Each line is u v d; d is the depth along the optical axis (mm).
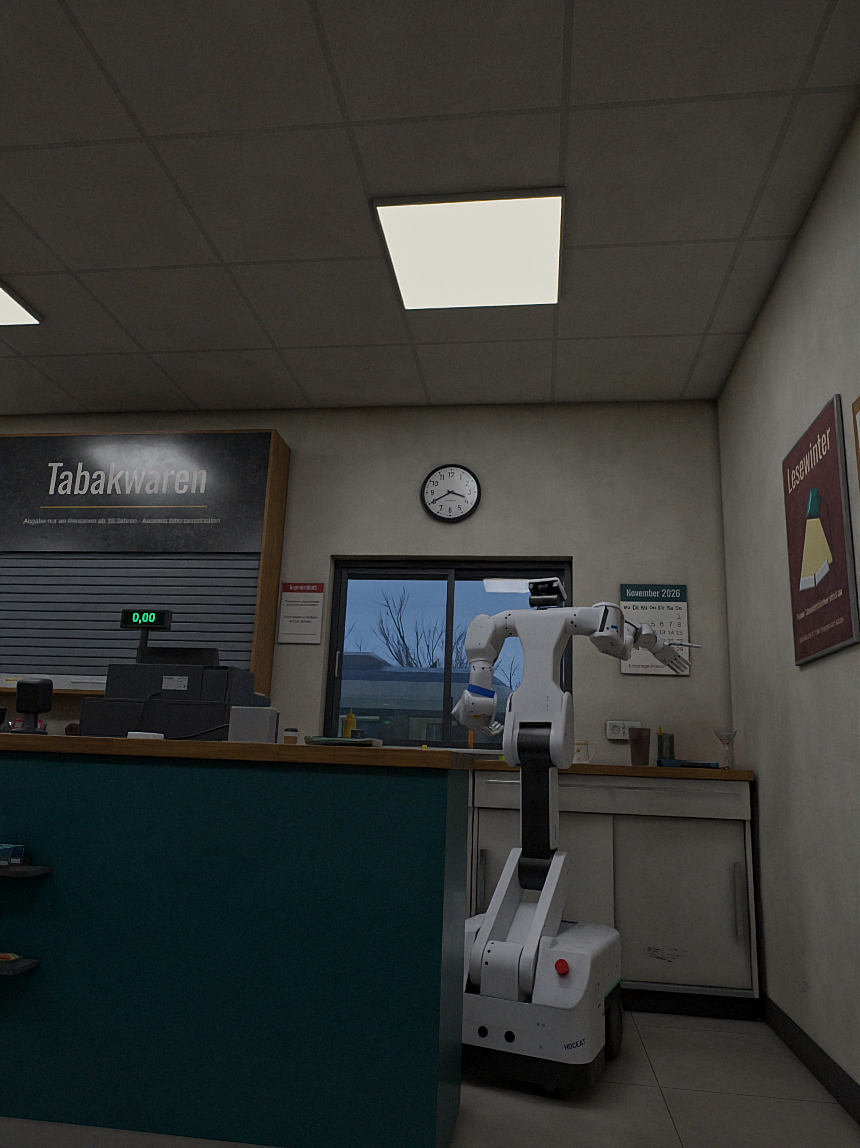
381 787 1811
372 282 3108
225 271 3077
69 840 1878
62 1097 1747
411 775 1808
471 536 3957
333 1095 1676
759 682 3148
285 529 4098
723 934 3084
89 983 1796
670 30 2008
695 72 2124
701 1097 2278
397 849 1775
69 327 3529
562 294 3135
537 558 3939
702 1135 2036
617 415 4002
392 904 1749
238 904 1793
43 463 4072
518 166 2480
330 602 4041
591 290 3101
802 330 2665
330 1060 1693
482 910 3169
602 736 3652
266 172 2550
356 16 2005
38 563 3971
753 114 2251
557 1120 2089
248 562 3823
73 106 2321
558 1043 2211
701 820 3189
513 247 2820
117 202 2717
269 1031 1722
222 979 1760
